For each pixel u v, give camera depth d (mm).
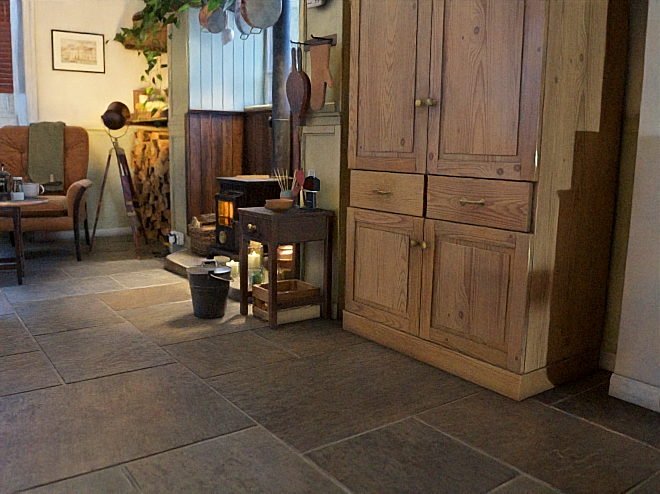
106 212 5250
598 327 2206
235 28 4194
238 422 1780
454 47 2051
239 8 3361
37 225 4027
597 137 2014
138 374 2133
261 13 3302
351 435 1715
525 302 1906
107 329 2642
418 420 1820
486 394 2012
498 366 2023
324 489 1436
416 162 2249
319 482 1466
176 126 4263
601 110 2006
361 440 1684
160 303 3092
